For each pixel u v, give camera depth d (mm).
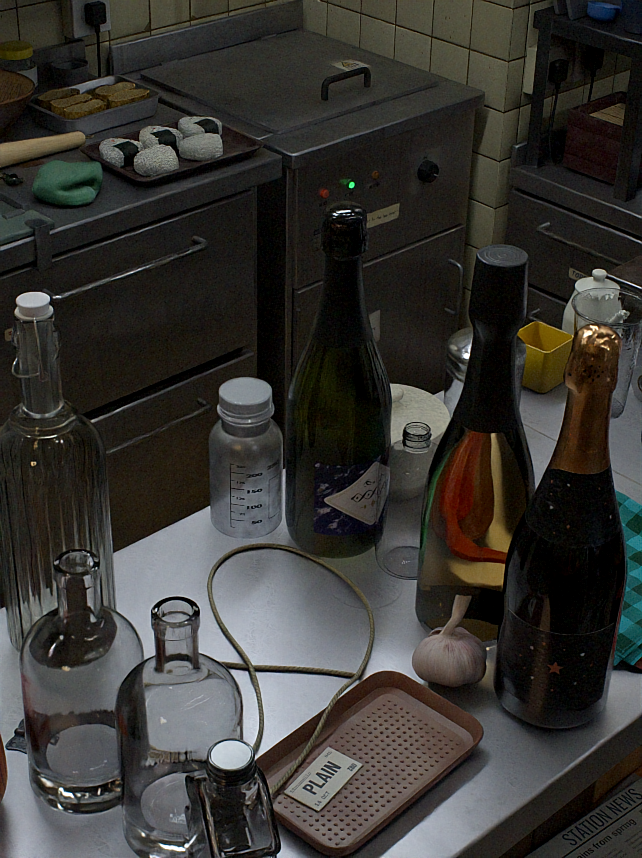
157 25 2921
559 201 2850
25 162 2434
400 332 2965
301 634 1192
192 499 2724
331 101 2718
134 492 2609
